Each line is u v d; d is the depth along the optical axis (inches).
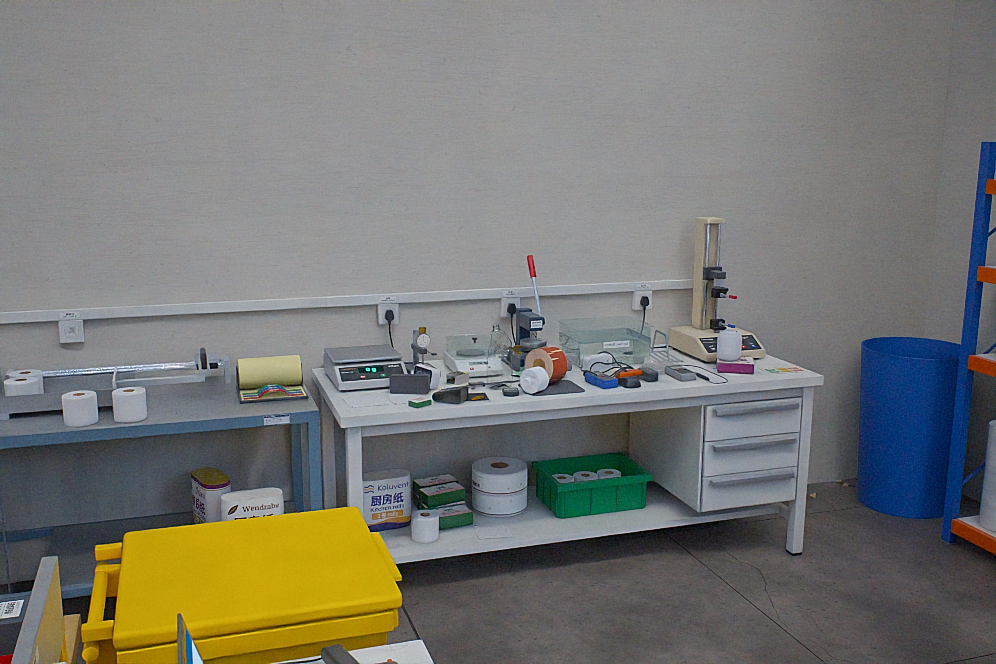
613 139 172.44
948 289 194.99
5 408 133.56
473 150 164.97
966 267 190.22
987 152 157.85
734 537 173.65
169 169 150.64
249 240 156.40
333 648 67.93
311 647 73.48
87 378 144.66
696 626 142.42
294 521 87.99
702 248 173.66
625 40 169.60
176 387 150.98
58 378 143.41
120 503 158.05
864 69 185.55
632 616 145.28
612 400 148.40
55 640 59.60
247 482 163.87
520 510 165.38
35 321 147.93
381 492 156.80
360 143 158.90
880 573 159.71
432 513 155.20
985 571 160.58
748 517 182.65
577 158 171.03
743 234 184.27
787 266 188.65
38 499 153.99
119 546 83.12
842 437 200.65
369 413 137.53
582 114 169.76
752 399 157.88
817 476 200.58
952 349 188.71
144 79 147.12
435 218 165.19
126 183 149.12
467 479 176.30
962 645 137.42
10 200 144.64
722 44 175.44
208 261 155.06
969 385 165.53
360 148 159.06
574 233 173.57
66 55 143.26
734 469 158.84
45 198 146.04
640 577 157.97
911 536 174.35
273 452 164.26
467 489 176.68
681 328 177.50
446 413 140.42
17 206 145.08
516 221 169.77
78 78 144.33
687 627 142.12
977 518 170.34
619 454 176.76
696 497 158.86
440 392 142.60
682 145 176.81
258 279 158.02
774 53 179.00
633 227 176.92
